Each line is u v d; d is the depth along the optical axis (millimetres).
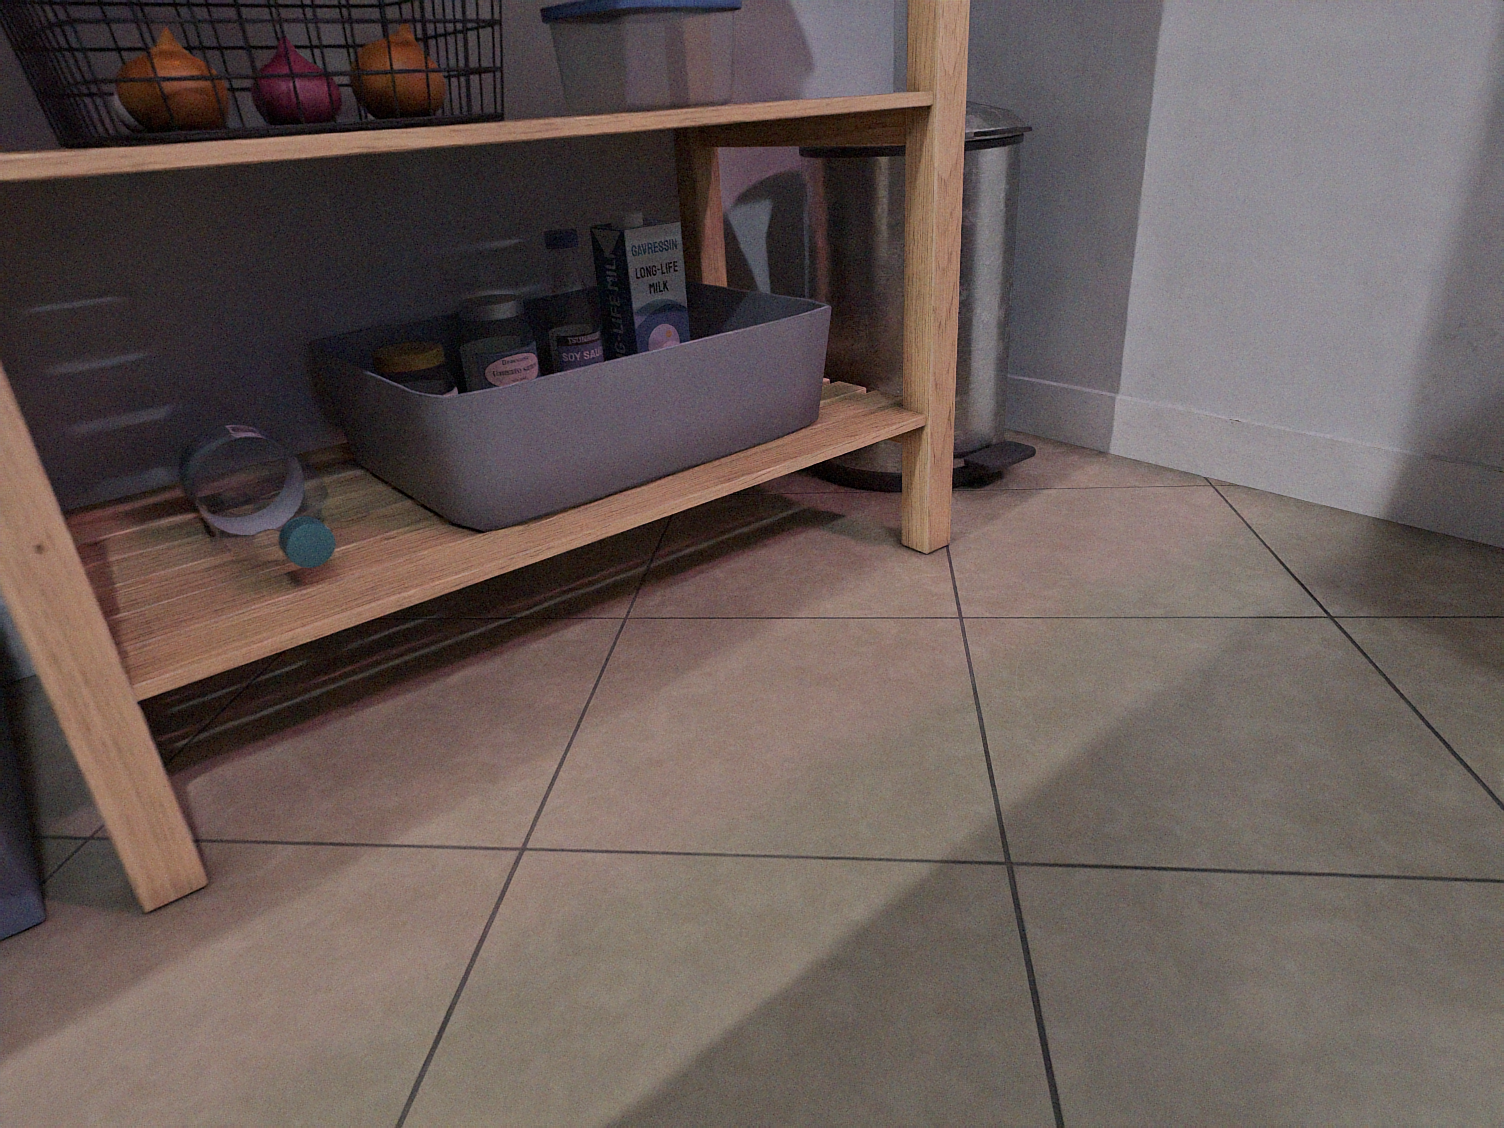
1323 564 985
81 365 902
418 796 739
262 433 828
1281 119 1032
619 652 914
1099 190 1214
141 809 620
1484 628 858
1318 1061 499
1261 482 1164
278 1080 527
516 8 1047
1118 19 1131
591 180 1160
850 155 1082
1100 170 1205
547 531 780
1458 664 811
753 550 1103
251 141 552
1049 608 939
